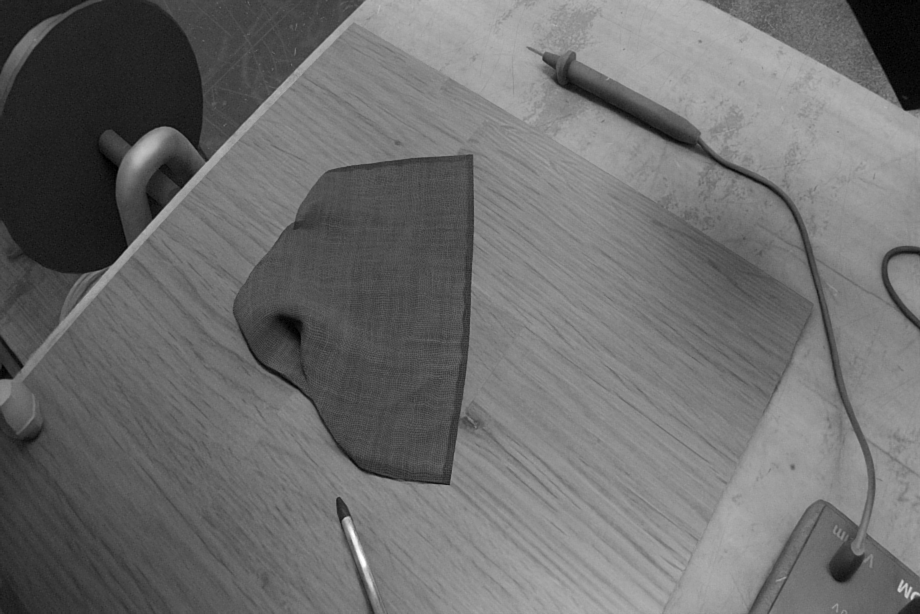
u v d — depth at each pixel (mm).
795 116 512
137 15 594
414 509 395
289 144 516
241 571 383
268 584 380
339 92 537
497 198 485
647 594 370
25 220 579
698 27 556
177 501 402
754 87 526
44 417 429
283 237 458
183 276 470
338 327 427
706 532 386
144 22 603
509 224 476
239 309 438
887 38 1801
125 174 552
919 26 1764
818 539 344
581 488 396
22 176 562
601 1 573
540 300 449
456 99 527
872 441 403
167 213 499
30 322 1232
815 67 534
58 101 564
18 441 422
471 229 474
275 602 376
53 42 539
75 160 599
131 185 554
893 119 509
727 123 511
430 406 420
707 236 465
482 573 379
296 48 1871
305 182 500
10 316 1240
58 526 397
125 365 443
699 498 391
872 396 415
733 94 523
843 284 449
